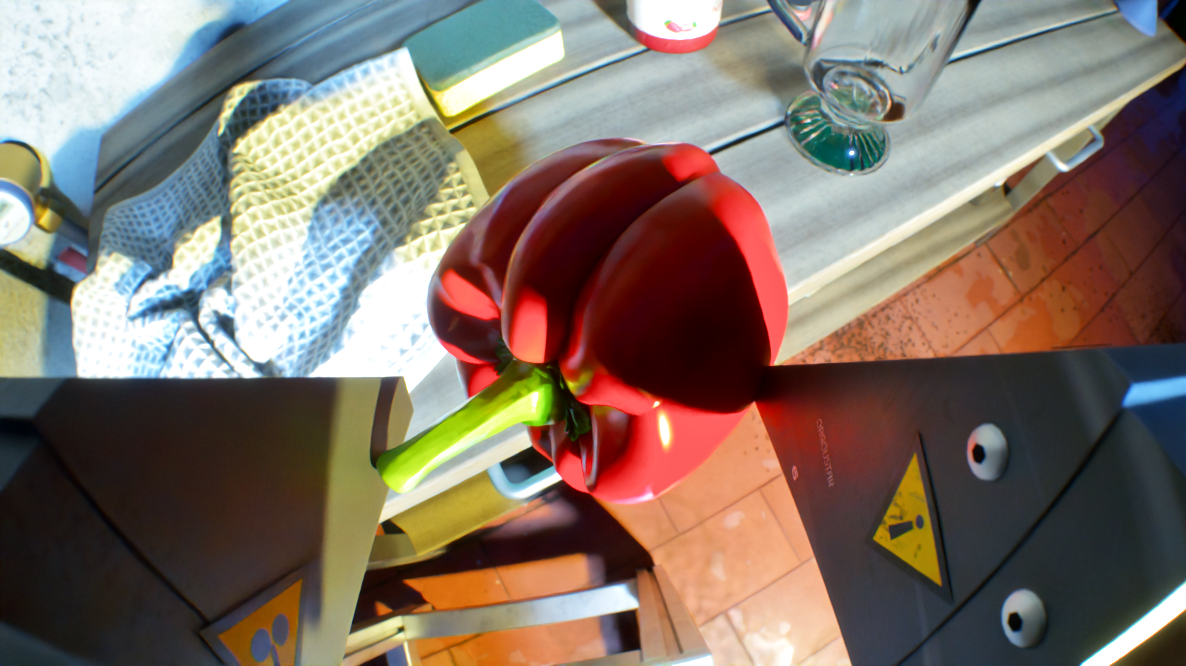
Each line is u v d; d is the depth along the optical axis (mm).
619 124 306
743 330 109
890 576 63
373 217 289
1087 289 872
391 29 355
